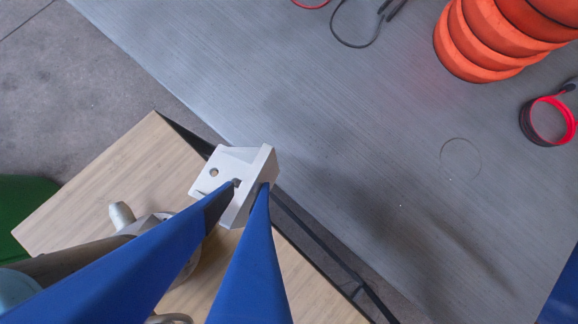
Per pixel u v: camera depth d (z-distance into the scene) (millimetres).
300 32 272
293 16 275
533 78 287
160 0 265
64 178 1057
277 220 1101
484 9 206
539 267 246
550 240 252
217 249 309
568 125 271
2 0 1181
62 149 1079
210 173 153
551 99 272
